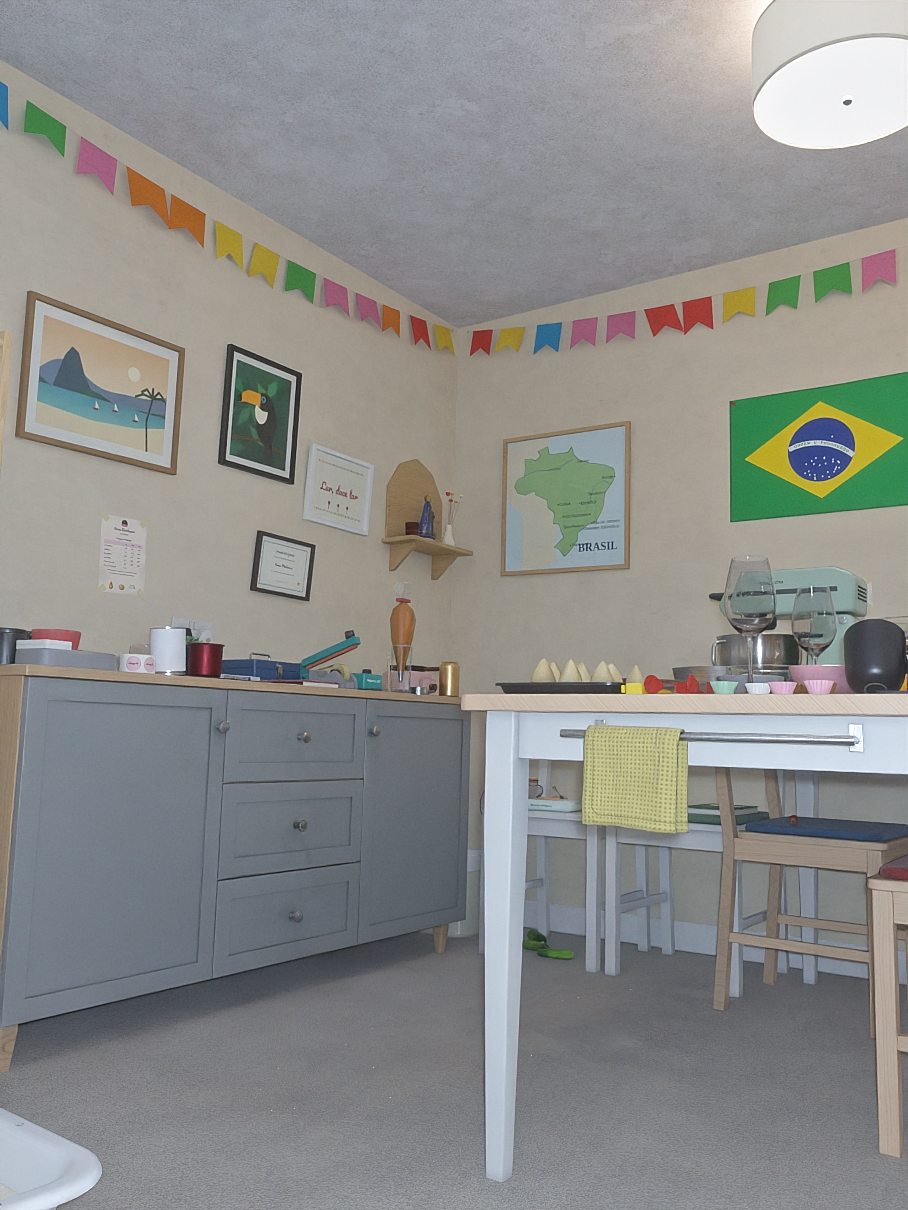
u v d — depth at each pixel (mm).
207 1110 1850
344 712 2826
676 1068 2157
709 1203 1532
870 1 2066
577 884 3602
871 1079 2120
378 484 3727
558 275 3698
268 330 3305
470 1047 2263
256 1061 2129
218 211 3153
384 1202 1507
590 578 3719
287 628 3305
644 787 1425
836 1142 1780
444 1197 1529
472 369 4142
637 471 3662
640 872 3361
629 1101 1954
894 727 1346
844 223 3274
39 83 2663
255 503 3217
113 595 2767
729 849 2667
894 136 2799
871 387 3225
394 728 3010
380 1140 1735
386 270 3695
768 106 2294
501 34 2433
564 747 1621
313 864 2694
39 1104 1857
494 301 3935
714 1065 2184
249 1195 1518
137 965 2235
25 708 2049
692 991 2821
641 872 3359
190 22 2421
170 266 2988
